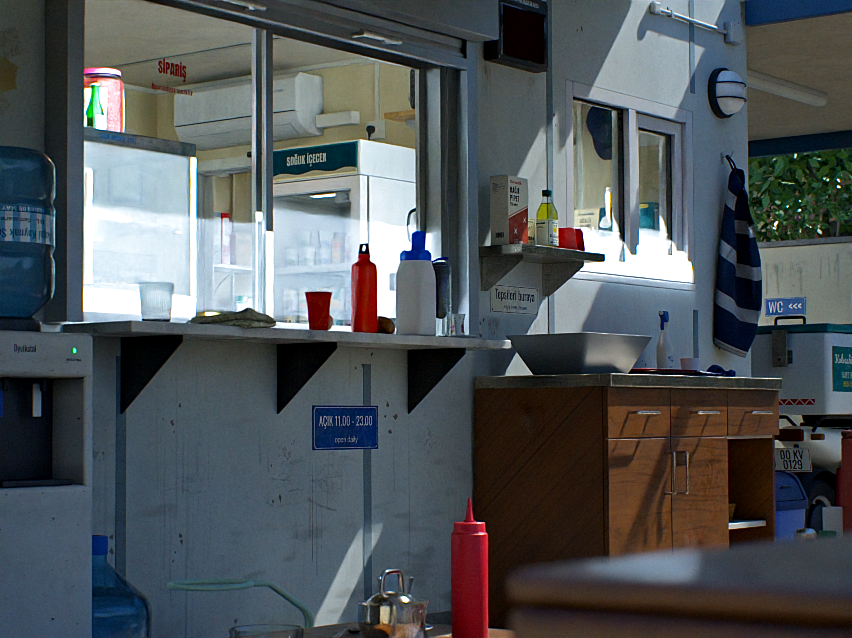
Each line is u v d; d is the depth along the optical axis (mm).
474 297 5933
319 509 5432
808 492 8410
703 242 7298
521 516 5894
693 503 6113
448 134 5988
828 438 8432
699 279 7262
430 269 5527
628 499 5794
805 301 12353
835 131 11070
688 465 6017
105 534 4770
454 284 5984
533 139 6383
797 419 12360
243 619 5162
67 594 4153
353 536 5549
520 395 5914
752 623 263
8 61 4574
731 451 6709
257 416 5237
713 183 7379
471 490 6027
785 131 11058
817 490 8468
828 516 4245
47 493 4118
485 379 5999
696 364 6547
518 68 6304
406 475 5761
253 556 5203
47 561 4111
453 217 5993
